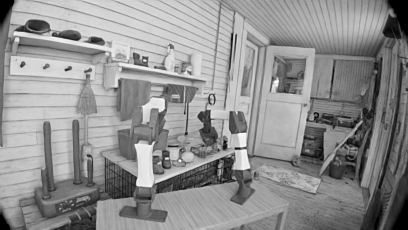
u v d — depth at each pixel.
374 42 2.559
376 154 2.394
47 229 0.819
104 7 1.213
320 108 4.220
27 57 0.913
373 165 2.419
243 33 2.676
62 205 0.929
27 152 0.996
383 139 2.235
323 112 4.183
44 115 1.047
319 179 2.760
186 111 2.032
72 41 0.898
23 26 0.758
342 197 2.231
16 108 0.928
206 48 2.138
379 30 2.097
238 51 2.654
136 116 0.692
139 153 0.717
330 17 2.133
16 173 0.956
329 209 1.956
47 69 1.005
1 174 0.886
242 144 1.034
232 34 2.458
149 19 1.509
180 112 1.962
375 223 1.381
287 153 3.486
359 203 2.077
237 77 2.745
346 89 3.650
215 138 1.351
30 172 1.019
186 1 1.786
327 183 2.645
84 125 1.247
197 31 1.975
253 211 0.898
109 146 1.421
